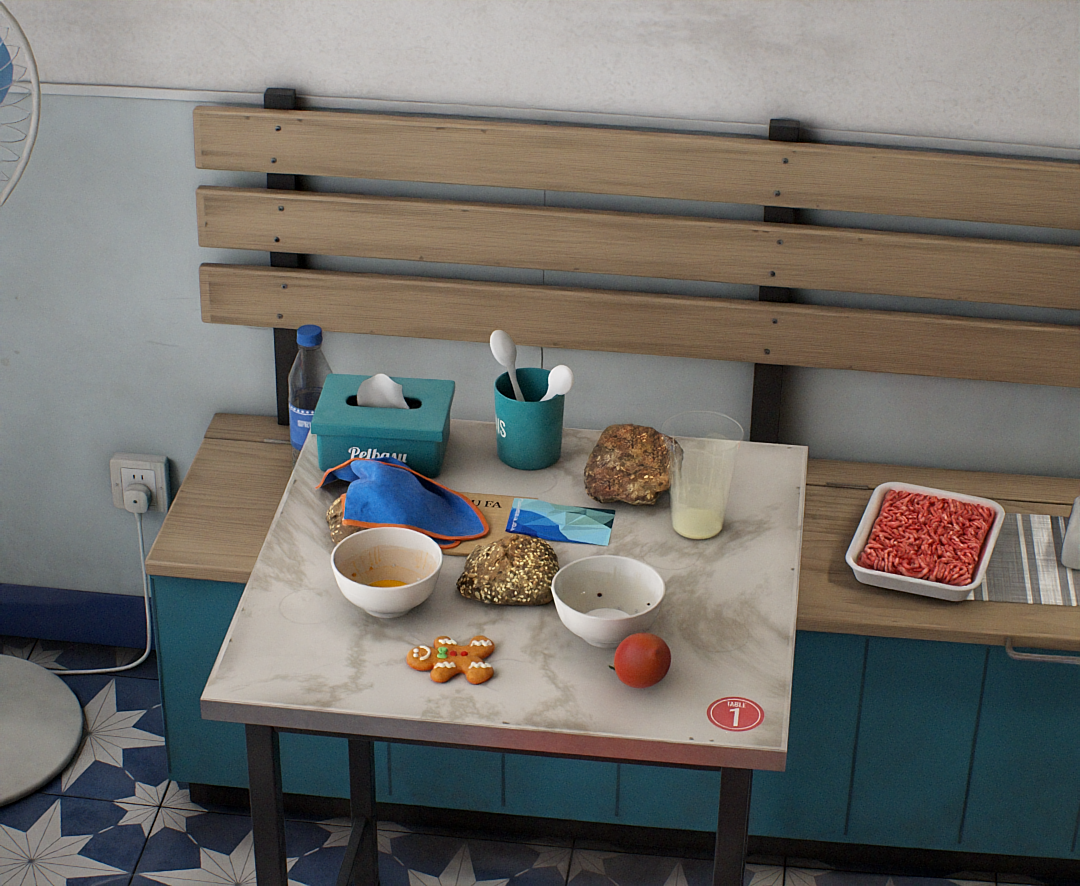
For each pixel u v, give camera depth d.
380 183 3.342
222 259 3.434
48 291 3.496
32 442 3.635
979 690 3.177
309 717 2.476
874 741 3.241
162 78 3.303
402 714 2.466
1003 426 3.413
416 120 3.233
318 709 2.472
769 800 3.314
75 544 3.722
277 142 3.269
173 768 3.419
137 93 3.313
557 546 2.737
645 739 2.438
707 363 3.422
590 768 3.323
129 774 3.537
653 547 2.738
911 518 3.264
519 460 2.867
